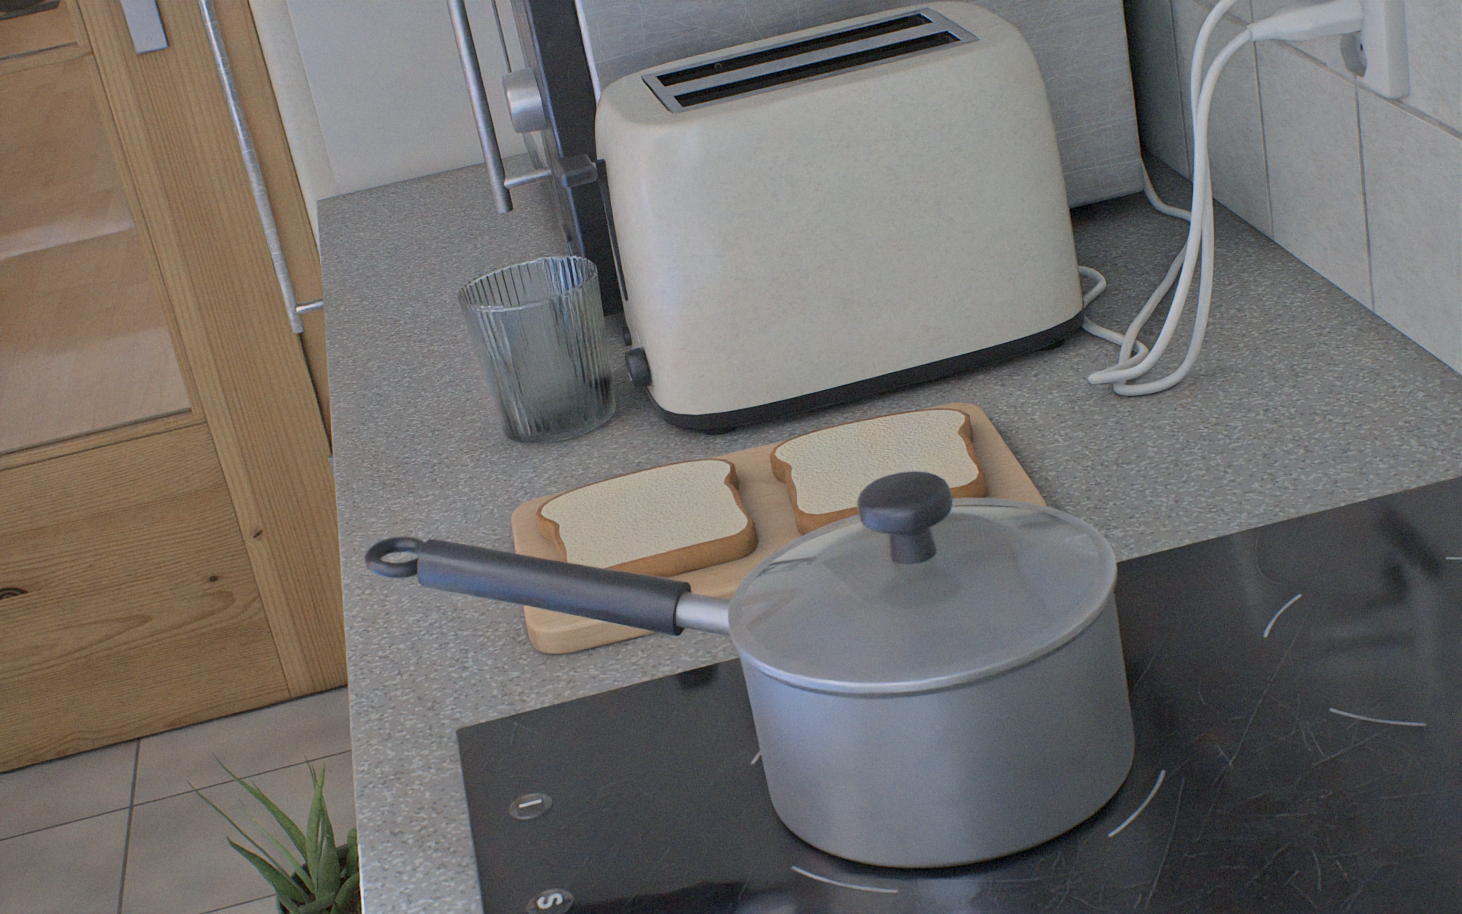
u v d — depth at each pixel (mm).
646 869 976
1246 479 1214
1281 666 1030
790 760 950
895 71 1337
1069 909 898
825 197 1345
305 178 2063
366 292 1774
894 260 1366
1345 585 1085
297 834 2523
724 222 1339
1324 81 1369
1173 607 1095
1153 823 939
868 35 1447
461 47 1631
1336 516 1148
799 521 1209
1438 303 1287
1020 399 1362
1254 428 1268
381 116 2021
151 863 2875
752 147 1328
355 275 1818
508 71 1977
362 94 2011
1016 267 1387
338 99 2009
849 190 1346
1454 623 1037
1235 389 1319
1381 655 1024
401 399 1551
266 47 2017
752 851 974
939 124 1345
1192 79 1277
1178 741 990
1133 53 1712
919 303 1379
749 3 1517
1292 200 1467
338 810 2907
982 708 906
